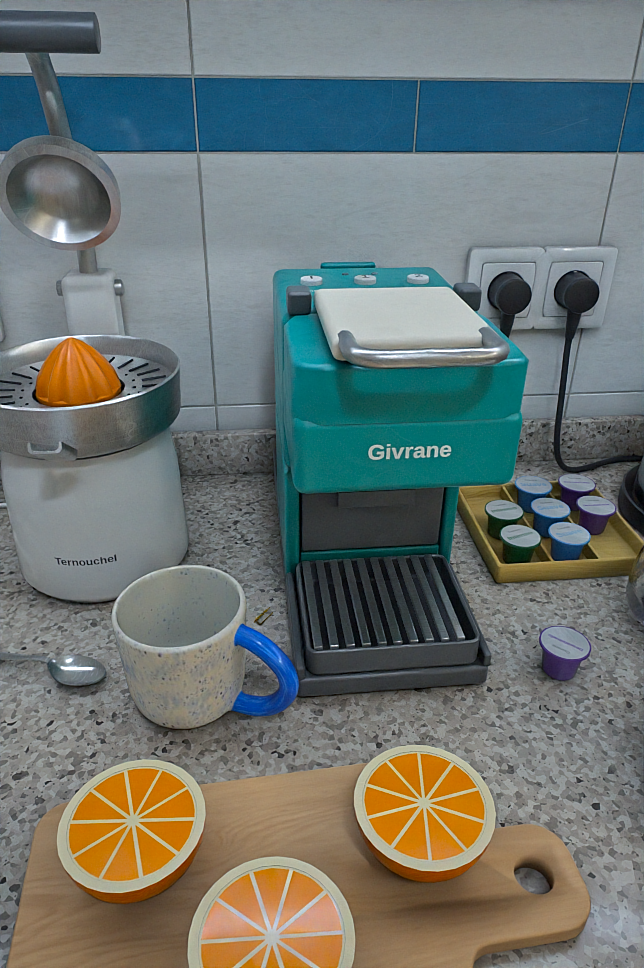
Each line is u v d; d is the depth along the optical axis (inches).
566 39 24.45
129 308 27.47
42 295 26.88
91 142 24.48
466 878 14.93
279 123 24.81
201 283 27.29
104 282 23.77
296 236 26.80
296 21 23.36
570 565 24.35
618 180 27.02
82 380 21.13
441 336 15.19
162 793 15.02
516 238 27.72
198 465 30.59
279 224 26.52
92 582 22.42
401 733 18.81
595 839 16.23
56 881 14.79
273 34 23.47
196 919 12.77
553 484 29.17
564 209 27.35
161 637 20.27
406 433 16.21
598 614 23.10
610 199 27.35
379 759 15.81
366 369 15.36
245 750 18.29
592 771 17.83
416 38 23.96
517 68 24.74
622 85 25.37
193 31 23.20
